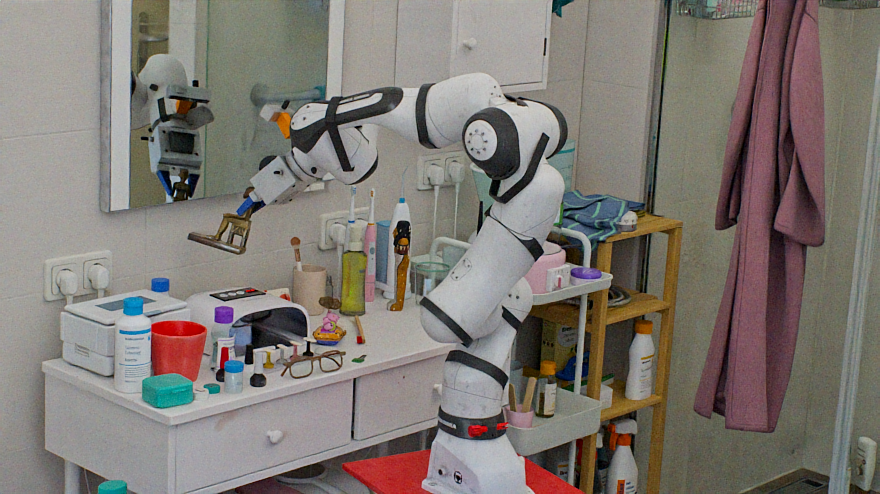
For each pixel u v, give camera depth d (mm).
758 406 3857
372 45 3699
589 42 4231
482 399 3040
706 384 3949
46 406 3194
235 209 3505
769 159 3788
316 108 3113
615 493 4206
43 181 3149
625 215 3942
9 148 3082
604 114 4229
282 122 3295
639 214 4111
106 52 3171
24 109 3089
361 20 3660
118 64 3182
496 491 3006
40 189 3148
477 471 3005
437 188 3897
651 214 4142
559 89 4200
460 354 3047
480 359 3038
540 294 3614
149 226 3351
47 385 3182
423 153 3886
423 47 3693
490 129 2846
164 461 2959
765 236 3813
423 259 3895
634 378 4132
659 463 4230
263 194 3281
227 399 3017
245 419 3065
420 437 3875
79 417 3123
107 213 3270
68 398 3139
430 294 2972
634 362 4125
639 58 4132
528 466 3219
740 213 3850
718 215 3938
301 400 3160
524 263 2954
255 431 3089
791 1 3760
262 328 3454
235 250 3335
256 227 3558
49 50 3102
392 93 3023
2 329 3149
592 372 3963
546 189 2886
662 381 4173
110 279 3295
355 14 3643
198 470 3007
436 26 3658
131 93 3218
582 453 4018
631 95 4164
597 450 4391
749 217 3814
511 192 2889
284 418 3137
